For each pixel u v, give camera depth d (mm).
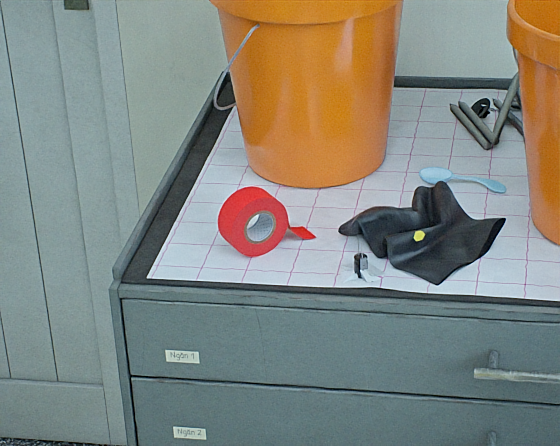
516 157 1854
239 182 1827
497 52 2058
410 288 1574
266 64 1708
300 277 1607
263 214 1661
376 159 1819
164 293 1603
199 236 1704
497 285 1572
